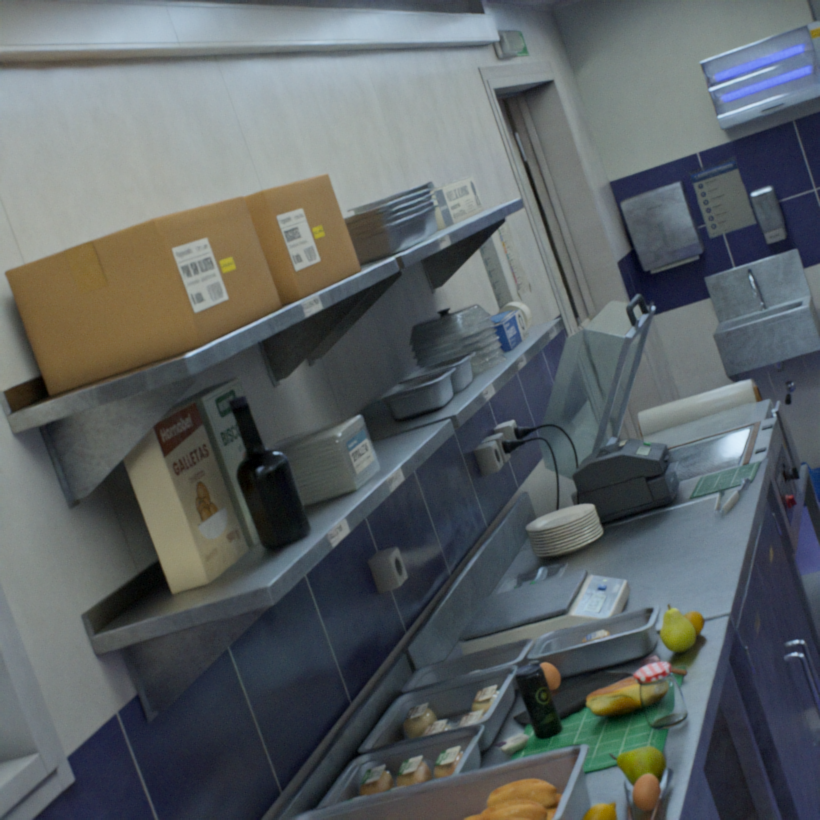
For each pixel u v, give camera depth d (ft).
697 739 10.145
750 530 14.395
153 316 8.945
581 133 26.989
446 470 15.548
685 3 27.321
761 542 14.755
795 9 26.978
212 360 8.877
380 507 13.671
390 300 15.452
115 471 9.794
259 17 13.807
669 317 28.283
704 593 13.032
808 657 14.346
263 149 13.534
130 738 9.108
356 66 16.569
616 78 27.766
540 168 26.157
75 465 9.185
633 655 11.973
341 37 15.763
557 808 9.497
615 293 26.296
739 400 20.345
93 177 10.609
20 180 9.738
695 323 28.208
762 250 27.762
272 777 10.529
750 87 27.068
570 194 26.170
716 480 16.580
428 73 19.088
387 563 13.039
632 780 9.562
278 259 10.470
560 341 21.380
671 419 20.565
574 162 26.068
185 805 9.444
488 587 15.260
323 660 11.759
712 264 27.975
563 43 27.827
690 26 27.368
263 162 13.451
